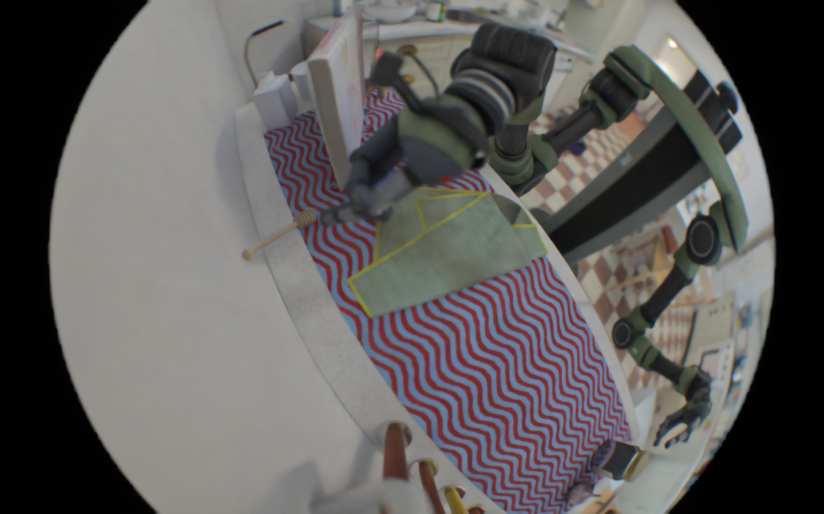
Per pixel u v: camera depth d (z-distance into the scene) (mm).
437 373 238
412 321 257
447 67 808
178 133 115
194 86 153
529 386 236
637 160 419
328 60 126
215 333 100
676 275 289
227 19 345
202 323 92
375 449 198
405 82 128
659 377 993
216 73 268
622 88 263
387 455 150
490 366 244
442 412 222
